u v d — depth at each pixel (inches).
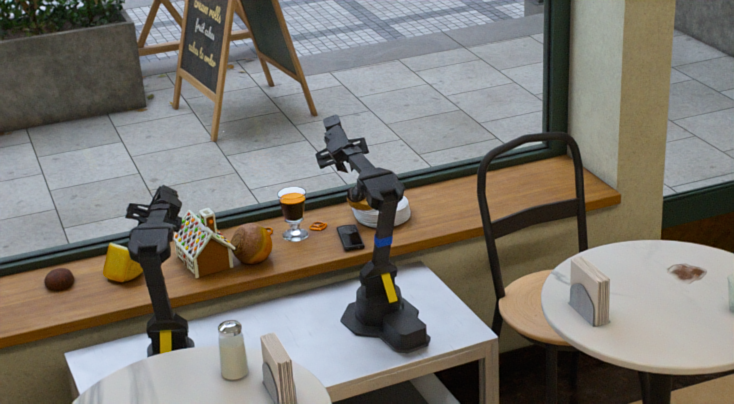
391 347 128.81
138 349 131.22
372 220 146.64
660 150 153.45
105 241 145.28
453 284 150.03
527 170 159.77
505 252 150.99
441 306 135.97
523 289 141.79
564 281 122.84
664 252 127.12
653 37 146.22
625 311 117.31
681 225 175.78
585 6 151.36
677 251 127.18
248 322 134.96
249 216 150.03
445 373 154.60
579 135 159.48
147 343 132.19
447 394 144.95
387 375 125.99
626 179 153.32
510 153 161.75
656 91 149.56
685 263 124.90
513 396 153.94
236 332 108.22
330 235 146.31
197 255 136.86
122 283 138.46
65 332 131.98
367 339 130.71
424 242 144.42
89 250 144.09
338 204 153.62
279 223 149.76
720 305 117.48
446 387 155.57
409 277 142.04
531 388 155.28
